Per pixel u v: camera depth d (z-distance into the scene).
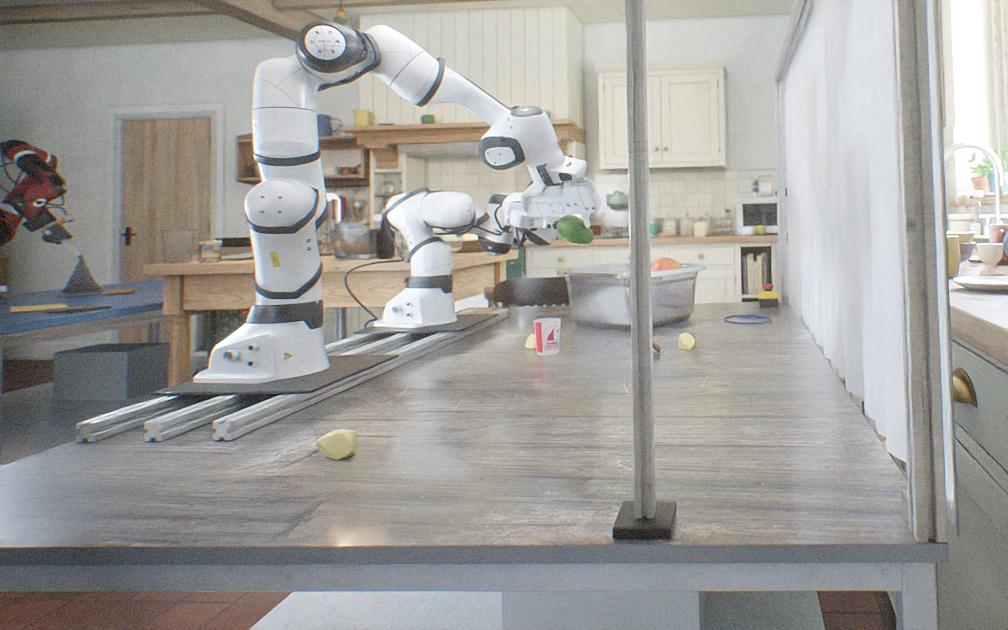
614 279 1.813
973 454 0.875
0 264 5.164
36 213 2.969
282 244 1.200
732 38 4.902
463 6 4.531
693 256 4.275
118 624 1.646
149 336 3.965
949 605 1.030
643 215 0.665
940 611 1.083
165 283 2.584
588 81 4.965
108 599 1.759
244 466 0.853
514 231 2.045
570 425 0.992
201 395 1.168
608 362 1.427
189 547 0.641
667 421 1.000
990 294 0.934
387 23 4.632
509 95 4.549
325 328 4.435
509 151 1.411
